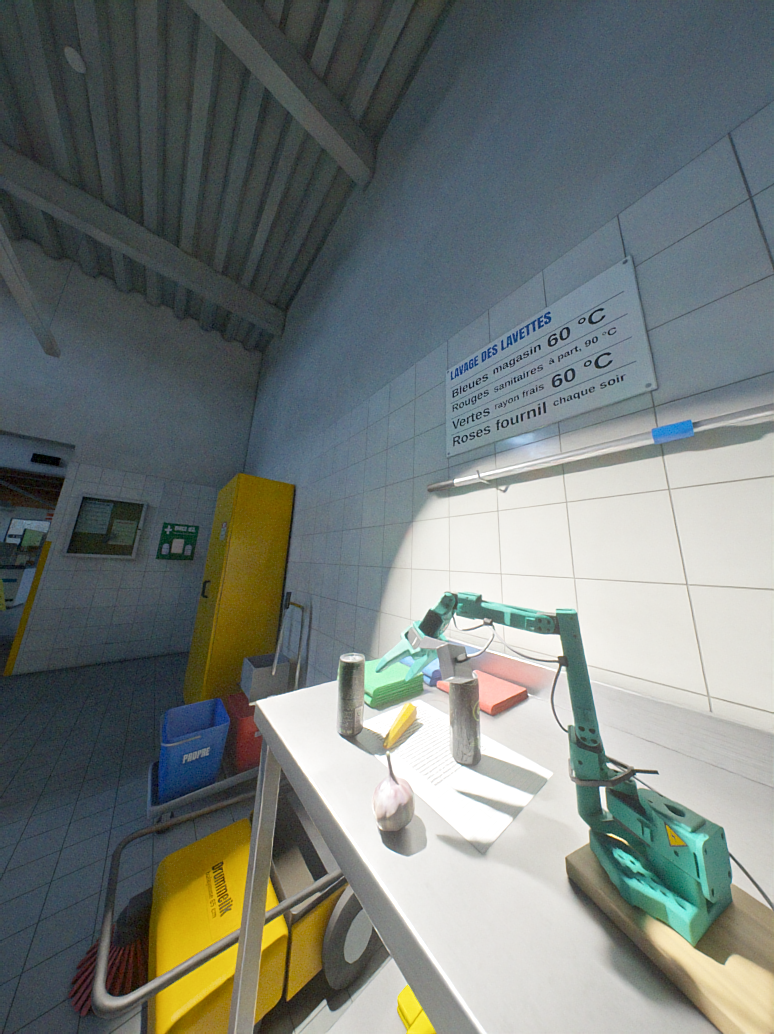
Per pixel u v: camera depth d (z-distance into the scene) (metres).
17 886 1.022
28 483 10.524
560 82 1.008
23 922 0.924
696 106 0.686
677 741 0.515
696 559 0.557
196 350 4.154
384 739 0.489
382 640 1.230
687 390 0.609
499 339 1.010
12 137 2.350
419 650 0.429
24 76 2.104
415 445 1.281
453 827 0.345
